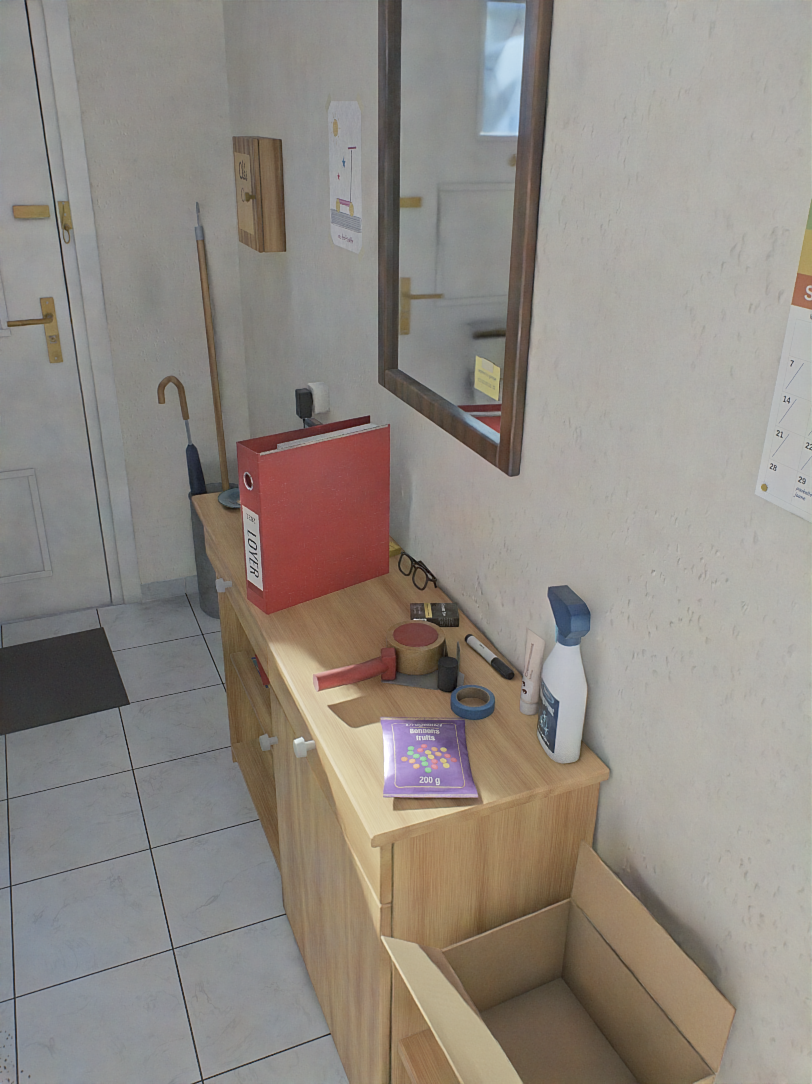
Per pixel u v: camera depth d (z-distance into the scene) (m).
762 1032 1.106
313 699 1.459
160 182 2.822
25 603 3.198
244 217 2.536
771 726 1.009
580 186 1.182
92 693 2.823
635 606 1.214
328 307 2.217
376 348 1.958
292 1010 1.849
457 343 1.575
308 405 2.322
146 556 3.301
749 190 0.917
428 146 1.560
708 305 0.997
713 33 0.929
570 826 1.363
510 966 1.330
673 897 1.238
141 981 1.905
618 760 1.313
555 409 1.324
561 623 1.265
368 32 1.736
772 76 0.868
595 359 1.211
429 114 1.538
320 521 1.699
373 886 1.290
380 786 1.274
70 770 2.503
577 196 1.191
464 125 1.431
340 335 2.166
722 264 0.968
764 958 1.081
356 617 1.695
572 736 1.300
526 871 1.365
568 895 1.429
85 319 2.888
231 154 2.869
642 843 1.289
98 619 3.237
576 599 1.259
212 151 2.844
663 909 1.265
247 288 2.956
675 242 1.031
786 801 1.005
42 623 3.207
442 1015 1.102
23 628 3.175
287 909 1.976
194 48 2.711
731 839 1.104
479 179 1.414
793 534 0.934
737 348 0.967
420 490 1.852
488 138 1.369
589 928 1.296
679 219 1.019
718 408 1.008
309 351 2.422
